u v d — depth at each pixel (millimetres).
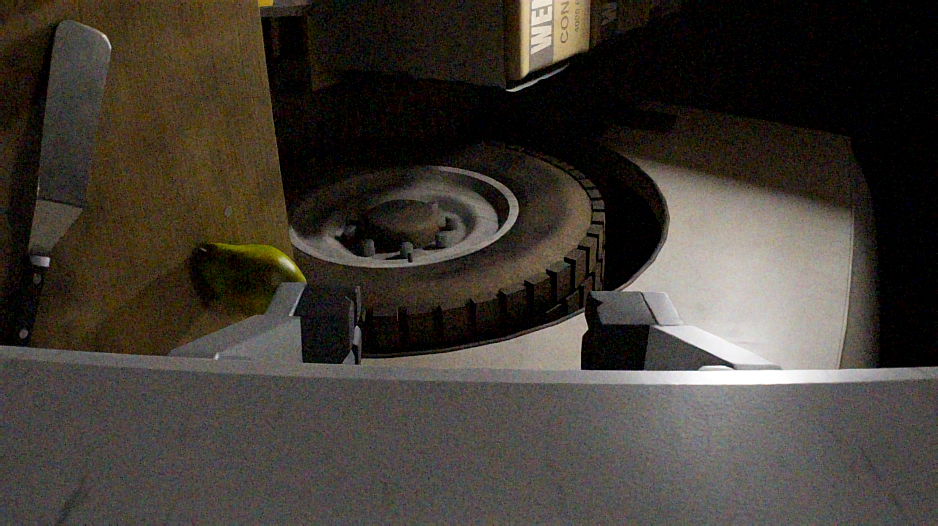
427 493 81
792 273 1346
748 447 89
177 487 79
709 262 1391
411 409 95
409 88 2290
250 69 671
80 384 96
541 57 1595
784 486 82
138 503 76
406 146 1907
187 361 104
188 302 668
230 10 634
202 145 644
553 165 1826
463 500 80
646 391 100
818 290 1295
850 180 1675
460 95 2535
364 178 1821
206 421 90
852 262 1373
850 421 93
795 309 1249
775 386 101
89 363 101
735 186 1661
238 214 698
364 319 1316
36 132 506
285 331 135
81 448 84
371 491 81
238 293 653
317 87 1772
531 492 81
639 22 2035
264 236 734
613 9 1866
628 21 1965
